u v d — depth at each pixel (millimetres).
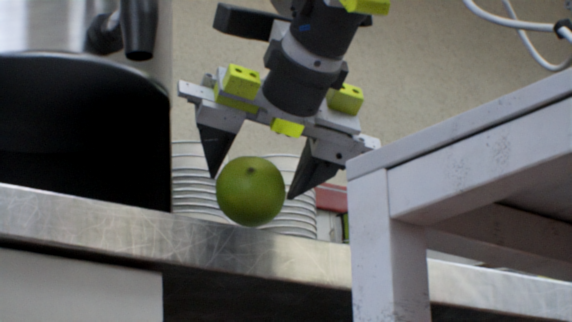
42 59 1339
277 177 1453
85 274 1120
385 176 1052
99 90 1409
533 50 1339
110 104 1441
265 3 2128
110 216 1132
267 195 1442
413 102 2235
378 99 2197
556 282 1380
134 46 1285
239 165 1452
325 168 1454
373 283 1040
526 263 1158
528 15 2439
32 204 1098
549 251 1154
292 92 1389
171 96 1440
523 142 960
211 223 1182
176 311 1287
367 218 1057
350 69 2183
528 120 960
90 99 1428
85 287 1117
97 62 1351
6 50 1332
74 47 1340
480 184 984
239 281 1205
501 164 971
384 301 1028
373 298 1037
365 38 2218
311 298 1260
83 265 1121
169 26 1451
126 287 1137
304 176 1466
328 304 1280
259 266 1196
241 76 1380
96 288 1122
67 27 1344
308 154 1455
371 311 1036
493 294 1331
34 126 1487
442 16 2323
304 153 1468
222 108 1406
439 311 1315
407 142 1040
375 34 2231
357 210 1066
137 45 1285
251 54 2087
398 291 1030
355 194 1071
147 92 1417
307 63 1371
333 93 1433
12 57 1334
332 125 1422
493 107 983
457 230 1090
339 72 1395
